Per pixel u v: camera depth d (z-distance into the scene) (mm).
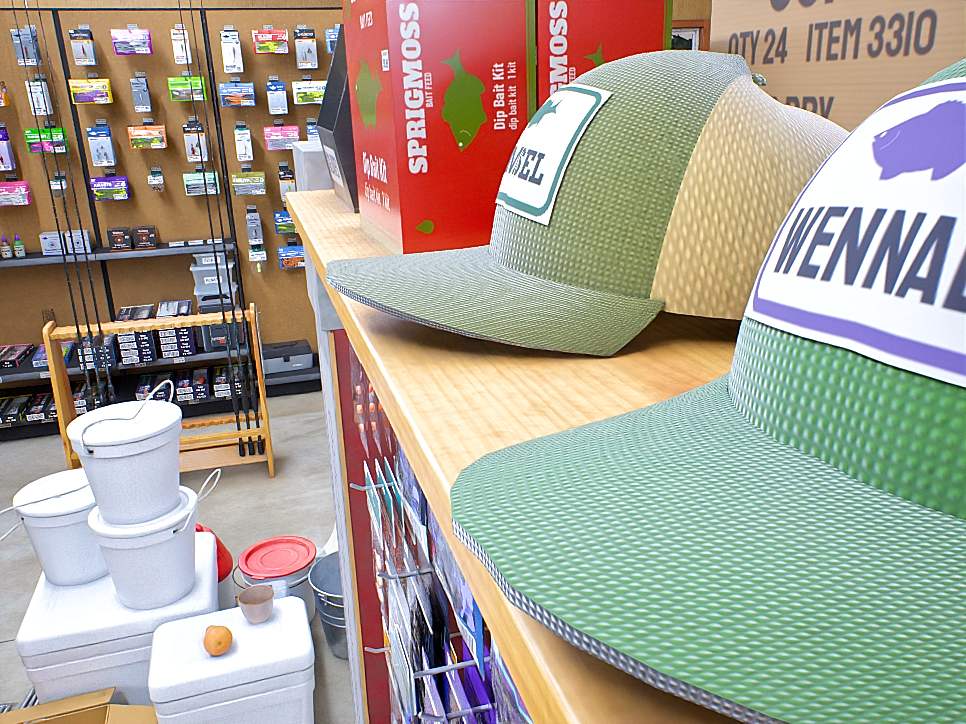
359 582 1072
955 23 399
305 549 2787
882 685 122
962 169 159
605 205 333
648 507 159
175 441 2191
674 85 341
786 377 185
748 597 135
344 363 982
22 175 4469
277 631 2156
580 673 157
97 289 4729
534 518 157
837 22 473
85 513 2295
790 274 189
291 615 2218
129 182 4617
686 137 331
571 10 513
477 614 478
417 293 346
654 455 182
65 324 4738
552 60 519
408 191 515
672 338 353
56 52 4351
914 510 156
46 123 4428
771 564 142
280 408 4634
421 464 263
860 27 457
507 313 335
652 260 330
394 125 501
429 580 757
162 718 2026
